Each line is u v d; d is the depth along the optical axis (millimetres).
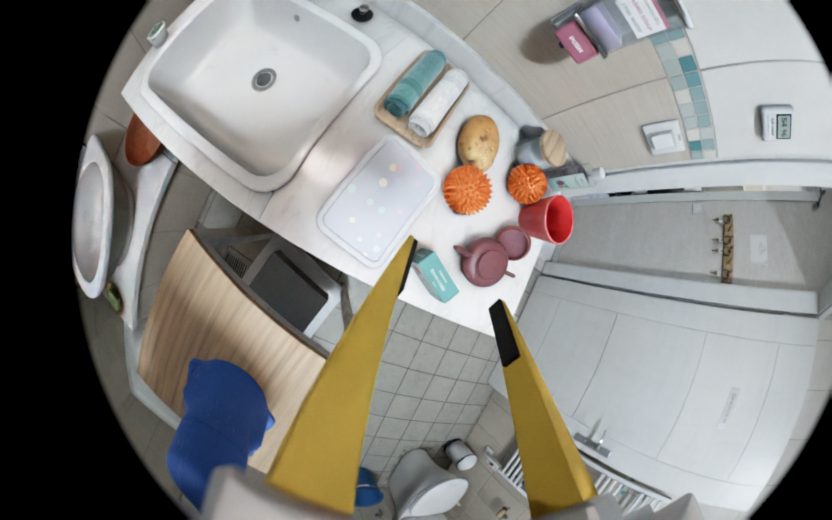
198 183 544
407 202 337
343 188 284
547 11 253
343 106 318
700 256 967
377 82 349
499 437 1354
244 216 790
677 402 638
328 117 305
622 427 772
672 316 901
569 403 1073
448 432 1430
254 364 238
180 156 167
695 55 171
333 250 331
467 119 453
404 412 1247
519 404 57
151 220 279
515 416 55
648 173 446
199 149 186
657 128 330
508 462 1100
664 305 968
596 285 1435
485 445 1381
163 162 289
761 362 363
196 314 185
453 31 359
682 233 1125
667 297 1003
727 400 428
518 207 535
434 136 395
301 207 301
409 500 848
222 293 218
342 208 287
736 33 84
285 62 339
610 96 344
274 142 359
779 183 176
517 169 486
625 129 389
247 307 242
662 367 805
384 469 1137
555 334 1426
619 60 270
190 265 184
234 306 229
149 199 261
